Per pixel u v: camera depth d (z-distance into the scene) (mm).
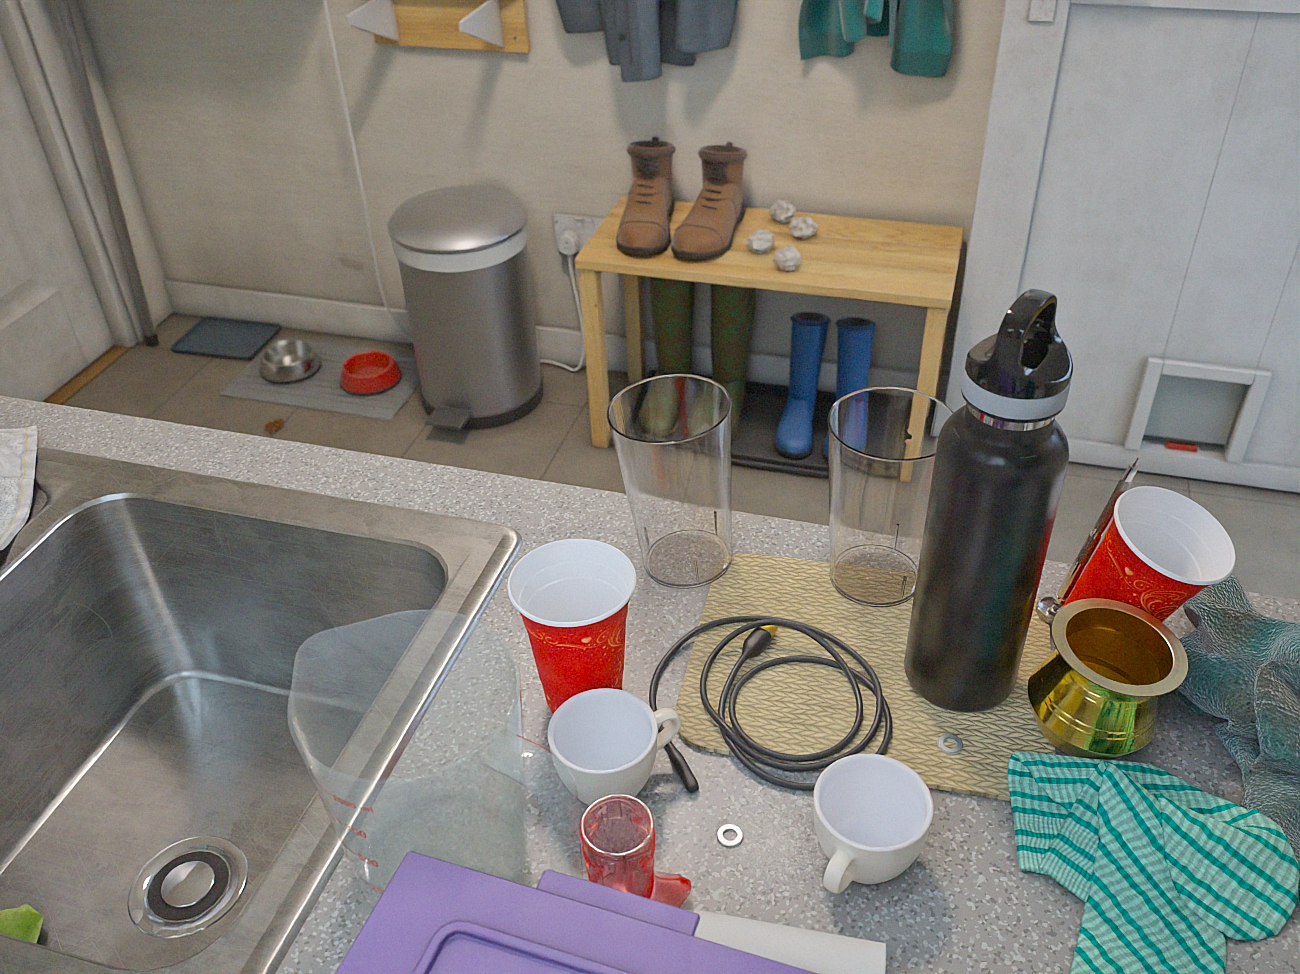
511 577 721
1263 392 2244
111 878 918
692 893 665
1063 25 1957
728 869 677
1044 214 2172
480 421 2629
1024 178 2130
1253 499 2357
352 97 2589
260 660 1057
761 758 730
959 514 664
